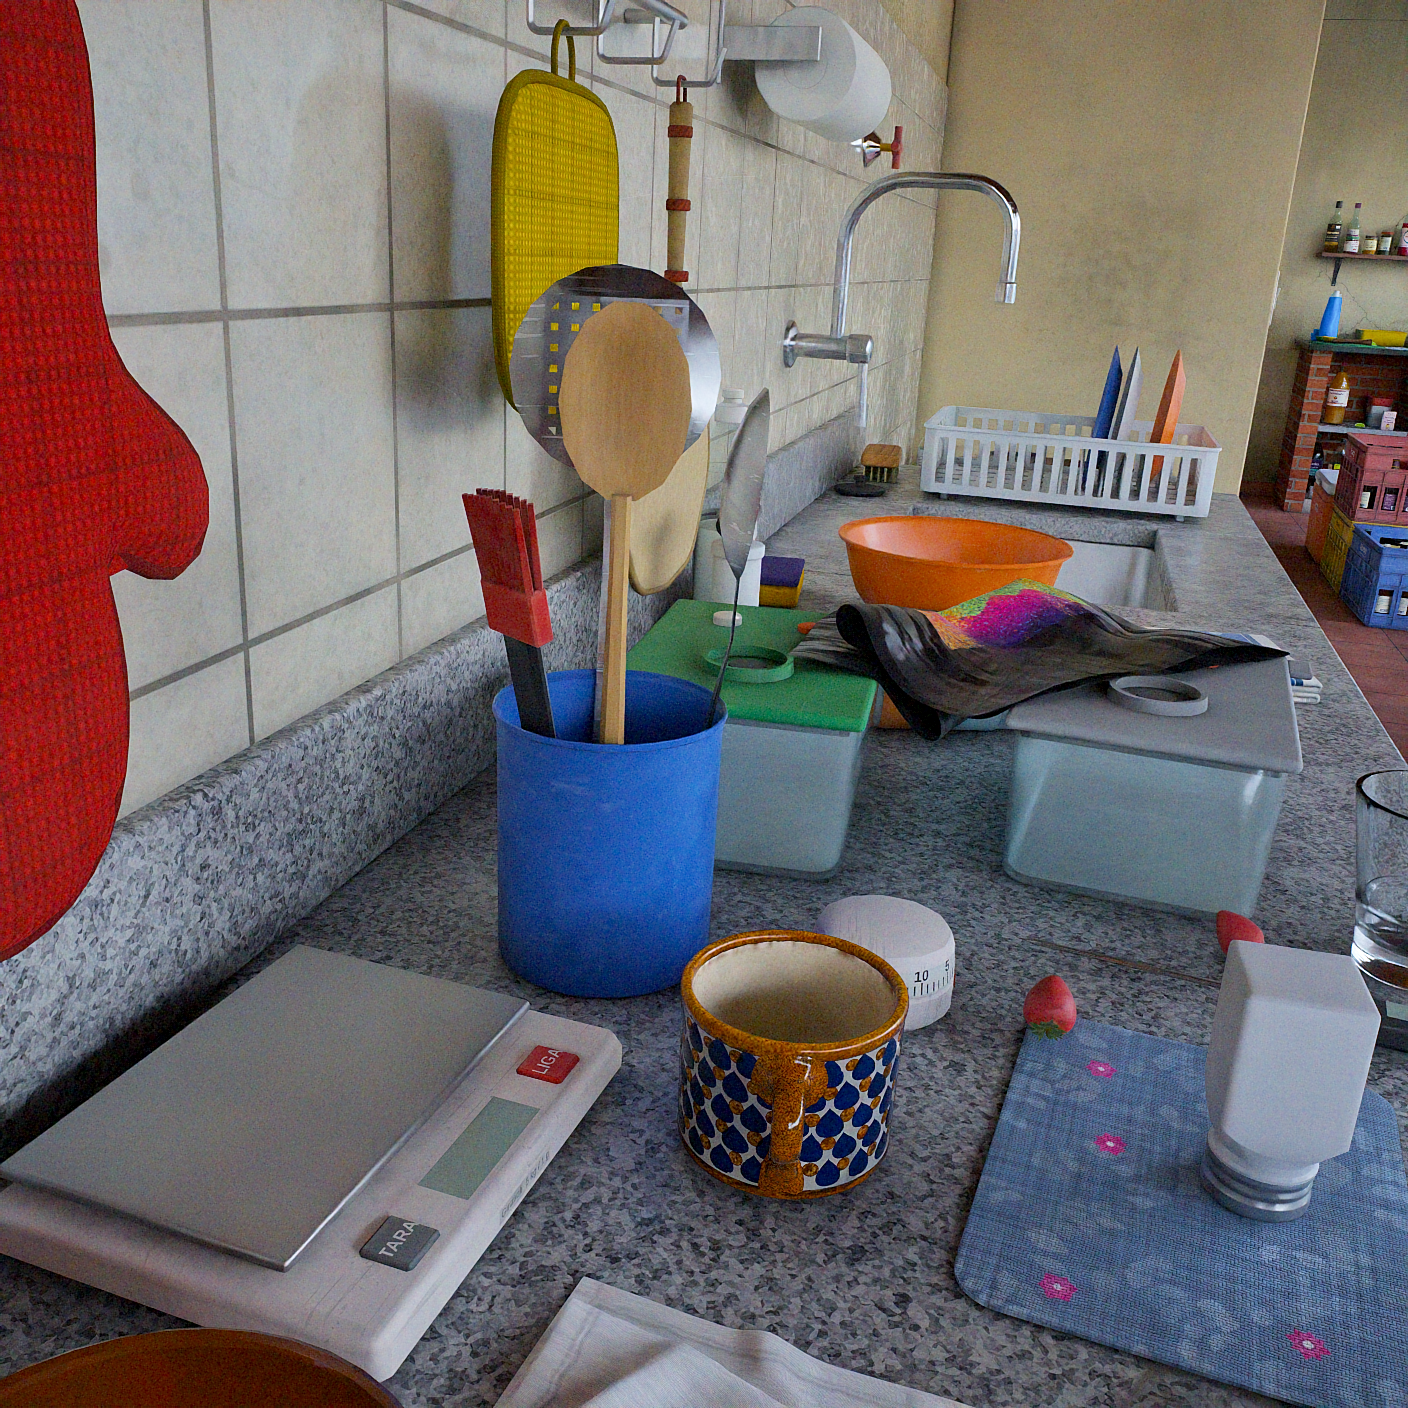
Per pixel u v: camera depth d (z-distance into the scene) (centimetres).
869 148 201.2
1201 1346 43.9
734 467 58.8
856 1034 54.6
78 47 38.7
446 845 77.8
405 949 66.2
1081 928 71.9
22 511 38.7
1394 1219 50.3
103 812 43.9
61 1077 52.0
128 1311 43.3
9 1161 45.1
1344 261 753.0
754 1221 48.9
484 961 65.5
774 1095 46.0
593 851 60.0
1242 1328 44.7
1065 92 286.2
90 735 42.7
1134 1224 49.4
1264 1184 49.1
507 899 63.6
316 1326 40.5
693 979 51.5
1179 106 281.2
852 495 198.4
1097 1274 46.8
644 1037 59.9
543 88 72.1
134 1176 44.7
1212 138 281.3
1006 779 92.2
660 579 105.7
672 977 63.7
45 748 40.8
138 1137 46.6
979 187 156.0
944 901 74.1
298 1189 44.5
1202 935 71.8
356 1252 43.1
